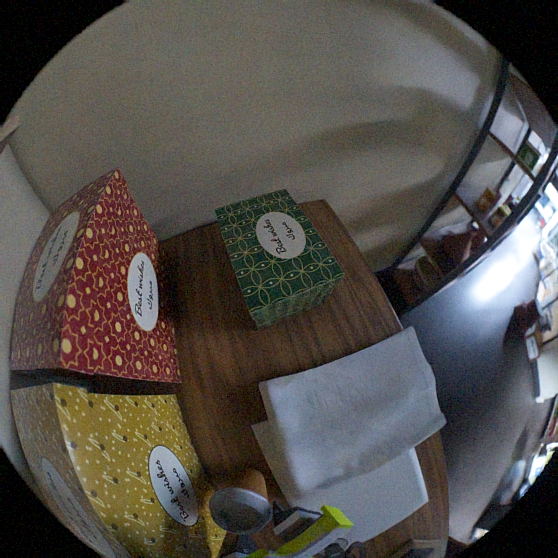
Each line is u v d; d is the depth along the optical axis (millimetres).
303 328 339
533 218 3299
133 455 114
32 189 135
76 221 139
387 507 167
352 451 233
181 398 277
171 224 449
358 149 423
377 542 112
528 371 859
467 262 661
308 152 404
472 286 1409
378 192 600
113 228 188
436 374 1070
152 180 326
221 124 285
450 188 623
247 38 138
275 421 251
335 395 279
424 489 171
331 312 353
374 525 146
